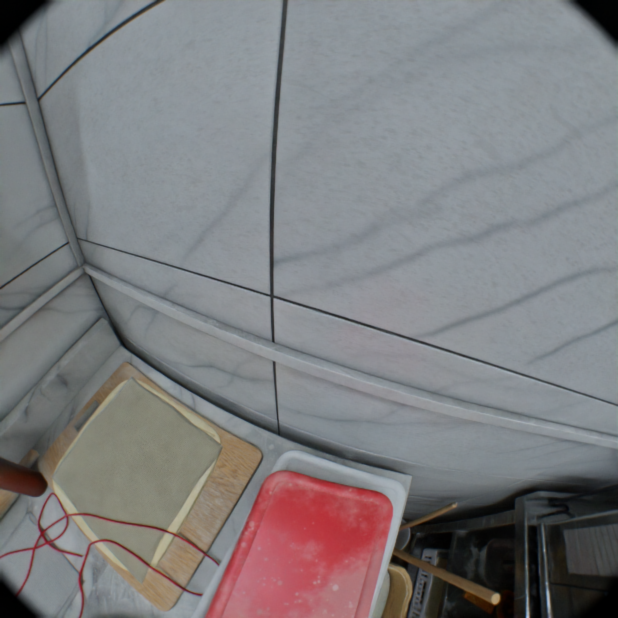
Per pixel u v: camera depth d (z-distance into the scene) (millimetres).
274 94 126
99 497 241
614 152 58
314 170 157
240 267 239
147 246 274
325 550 197
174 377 543
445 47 71
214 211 207
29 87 137
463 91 86
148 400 416
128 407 392
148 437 358
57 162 238
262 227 202
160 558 204
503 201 117
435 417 278
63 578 132
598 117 53
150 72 123
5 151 156
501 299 158
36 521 176
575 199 88
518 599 178
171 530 244
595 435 174
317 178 160
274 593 150
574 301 124
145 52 109
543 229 112
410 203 148
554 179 90
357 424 350
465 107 92
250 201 189
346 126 129
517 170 100
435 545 676
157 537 226
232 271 246
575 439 190
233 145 160
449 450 322
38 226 264
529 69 59
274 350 282
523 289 144
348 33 83
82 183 247
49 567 134
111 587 154
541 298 140
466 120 97
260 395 399
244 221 204
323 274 211
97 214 278
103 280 375
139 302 379
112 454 310
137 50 108
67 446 295
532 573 199
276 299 249
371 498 249
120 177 216
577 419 184
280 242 206
